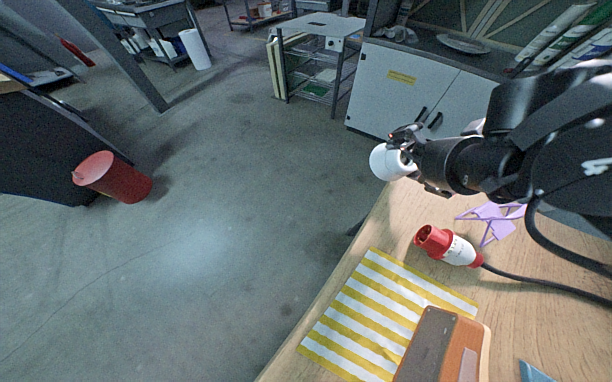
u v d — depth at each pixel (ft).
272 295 3.193
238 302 3.111
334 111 5.391
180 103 6.298
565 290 0.848
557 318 0.802
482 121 0.685
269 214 4.047
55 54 7.678
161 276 3.291
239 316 2.981
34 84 6.796
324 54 4.214
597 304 0.838
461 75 2.593
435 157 0.618
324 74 4.897
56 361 2.511
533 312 0.816
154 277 3.271
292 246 3.684
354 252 1.039
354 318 0.851
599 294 0.862
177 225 3.881
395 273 0.967
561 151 0.256
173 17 6.092
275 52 4.658
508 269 0.946
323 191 4.348
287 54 4.912
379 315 0.855
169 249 3.593
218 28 11.391
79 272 3.210
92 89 7.433
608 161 0.207
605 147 0.212
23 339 2.666
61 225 3.766
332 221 3.963
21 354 2.580
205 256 3.546
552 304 0.834
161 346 2.620
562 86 0.293
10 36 6.901
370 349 0.768
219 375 2.439
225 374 2.451
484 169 0.447
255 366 2.538
